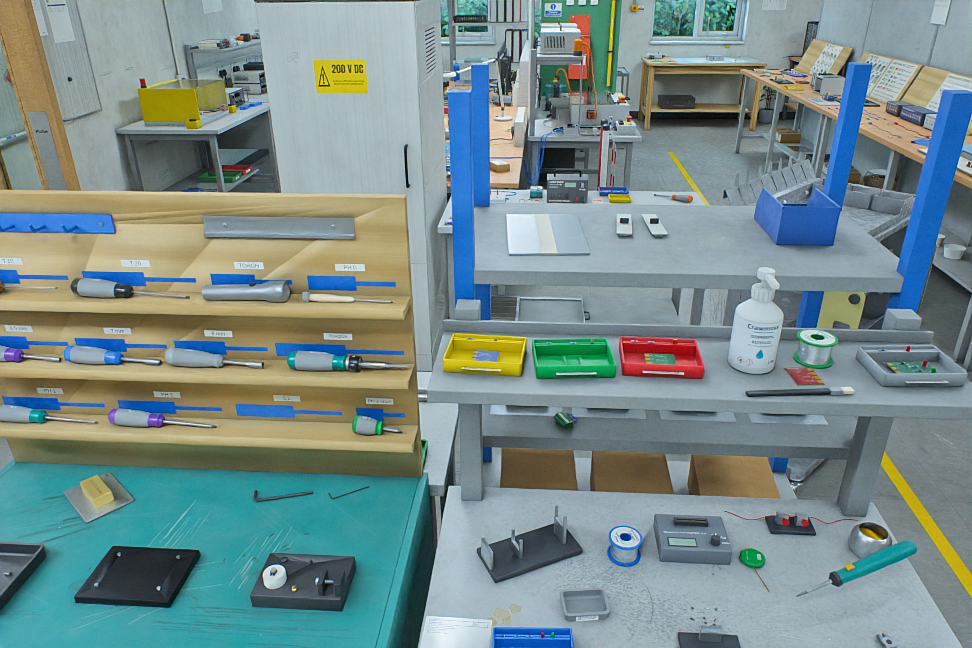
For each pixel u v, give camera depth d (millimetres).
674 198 3392
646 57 9220
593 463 1735
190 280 1223
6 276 1245
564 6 6017
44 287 1213
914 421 3125
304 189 2954
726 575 1210
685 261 1286
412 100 2766
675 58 9090
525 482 1672
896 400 1012
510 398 1043
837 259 1289
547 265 1274
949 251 4302
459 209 1210
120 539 1229
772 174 2669
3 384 1347
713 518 1290
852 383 1055
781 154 7742
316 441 1269
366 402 1306
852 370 1089
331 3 2635
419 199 2937
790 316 2428
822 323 2349
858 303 2243
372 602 1100
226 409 1336
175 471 1397
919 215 1165
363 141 2849
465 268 1256
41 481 1373
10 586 1107
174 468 1405
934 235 1171
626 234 1411
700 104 9405
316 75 2751
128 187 5301
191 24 6185
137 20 5366
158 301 1195
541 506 1371
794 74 7062
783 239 1354
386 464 1365
